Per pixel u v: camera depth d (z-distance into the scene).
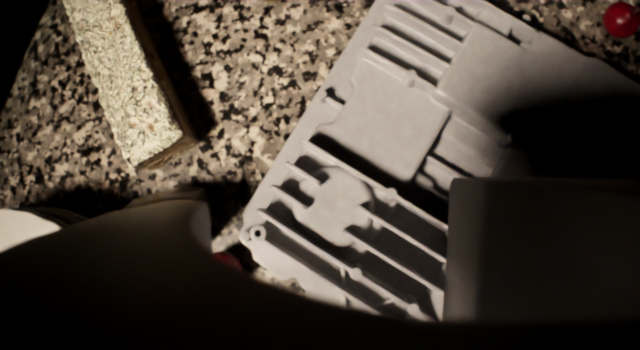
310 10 0.272
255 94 0.271
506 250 0.069
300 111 0.266
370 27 0.258
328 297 0.246
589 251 0.052
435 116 0.234
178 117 0.253
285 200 0.240
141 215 0.058
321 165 0.239
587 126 0.205
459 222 0.091
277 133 0.267
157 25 0.285
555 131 0.210
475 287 0.079
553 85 0.215
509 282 0.069
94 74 0.255
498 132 0.220
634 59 0.243
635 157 0.200
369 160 0.237
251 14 0.277
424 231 0.237
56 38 0.295
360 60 0.243
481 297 0.076
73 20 0.262
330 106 0.256
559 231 0.058
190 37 0.281
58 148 0.286
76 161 0.283
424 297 0.227
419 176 0.240
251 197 0.265
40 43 0.297
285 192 0.230
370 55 0.232
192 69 0.278
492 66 0.220
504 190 0.068
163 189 0.273
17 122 0.293
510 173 0.221
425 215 0.216
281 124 0.267
